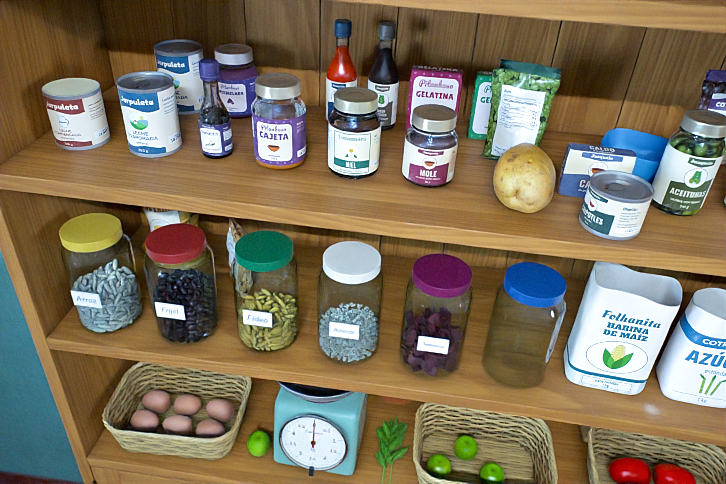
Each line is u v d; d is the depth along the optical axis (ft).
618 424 2.964
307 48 3.285
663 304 2.949
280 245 2.993
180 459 3.802
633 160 2.591
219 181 2.685
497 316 3.529
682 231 2.536
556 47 3.103
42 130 2.968
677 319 3.593
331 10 3.155
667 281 2.900
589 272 3.839
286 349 3.221
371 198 2.631
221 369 3.147
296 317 3.275
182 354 3.153
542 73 2.733
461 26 3.109
